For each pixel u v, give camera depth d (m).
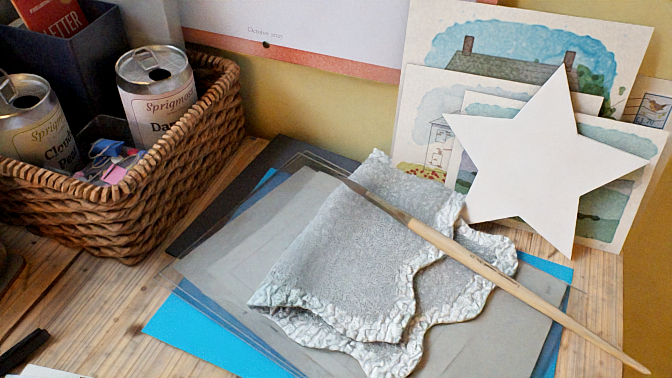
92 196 0.347
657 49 0.359
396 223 0.407
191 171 0.423
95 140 0.443
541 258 0.404
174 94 0.402
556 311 0.359
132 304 0.373
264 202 0.433
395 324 0.346
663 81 0.370
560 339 0.358
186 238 0.410
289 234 0.409
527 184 0.396
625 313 0.520
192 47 0.490
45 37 0.387
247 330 0.356
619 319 0.371
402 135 0.423
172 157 0.398
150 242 0.394
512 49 0.374
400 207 0.418
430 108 0.408
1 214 0.416
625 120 0.390
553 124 0.379
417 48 0.391
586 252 0.410
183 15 0.453
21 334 0.357
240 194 0.443
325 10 0.407
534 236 0.420
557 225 0.398
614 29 0.351
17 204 0.395
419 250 0.391
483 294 0.373
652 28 0.345
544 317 0.366
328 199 0.413
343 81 0.459
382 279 0.371
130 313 0.369
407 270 0.378
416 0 0.374
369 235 0.399
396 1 0.385
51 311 0.369
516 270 0.388
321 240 0.388
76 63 0.394
